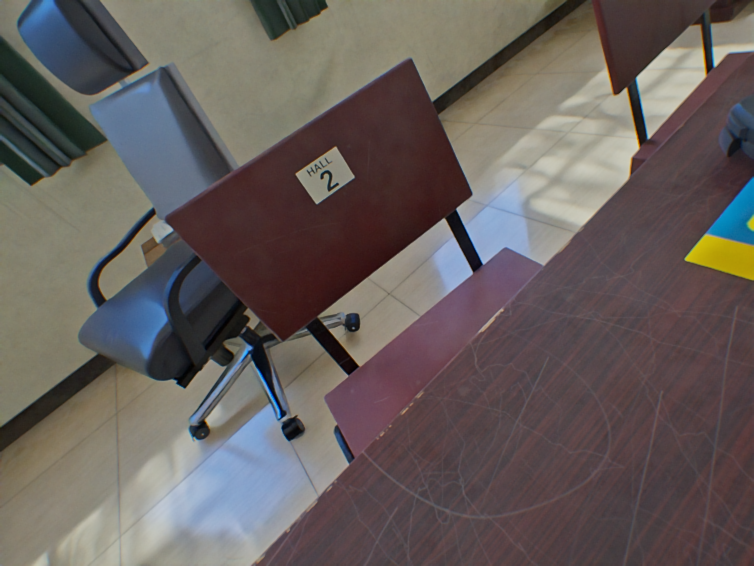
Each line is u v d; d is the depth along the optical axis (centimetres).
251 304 50.2
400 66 49.8
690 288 21.2
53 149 127.3
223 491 108.7
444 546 17.3
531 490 17.5
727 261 21.4
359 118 49.4
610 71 62.8
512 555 16.1
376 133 50.9
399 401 52.8
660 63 178.0
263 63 168.7
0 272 143.7
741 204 23.6
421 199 56.7
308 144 47.6
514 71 241.0
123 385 166.8
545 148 166.2
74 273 158.1
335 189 50.6
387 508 19.4
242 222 46.8
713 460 15.7
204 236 45.4
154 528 109.1
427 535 17.9
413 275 141.8
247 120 174.4
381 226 55.1
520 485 17.8
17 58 117.3
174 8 142.9
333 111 47.7
